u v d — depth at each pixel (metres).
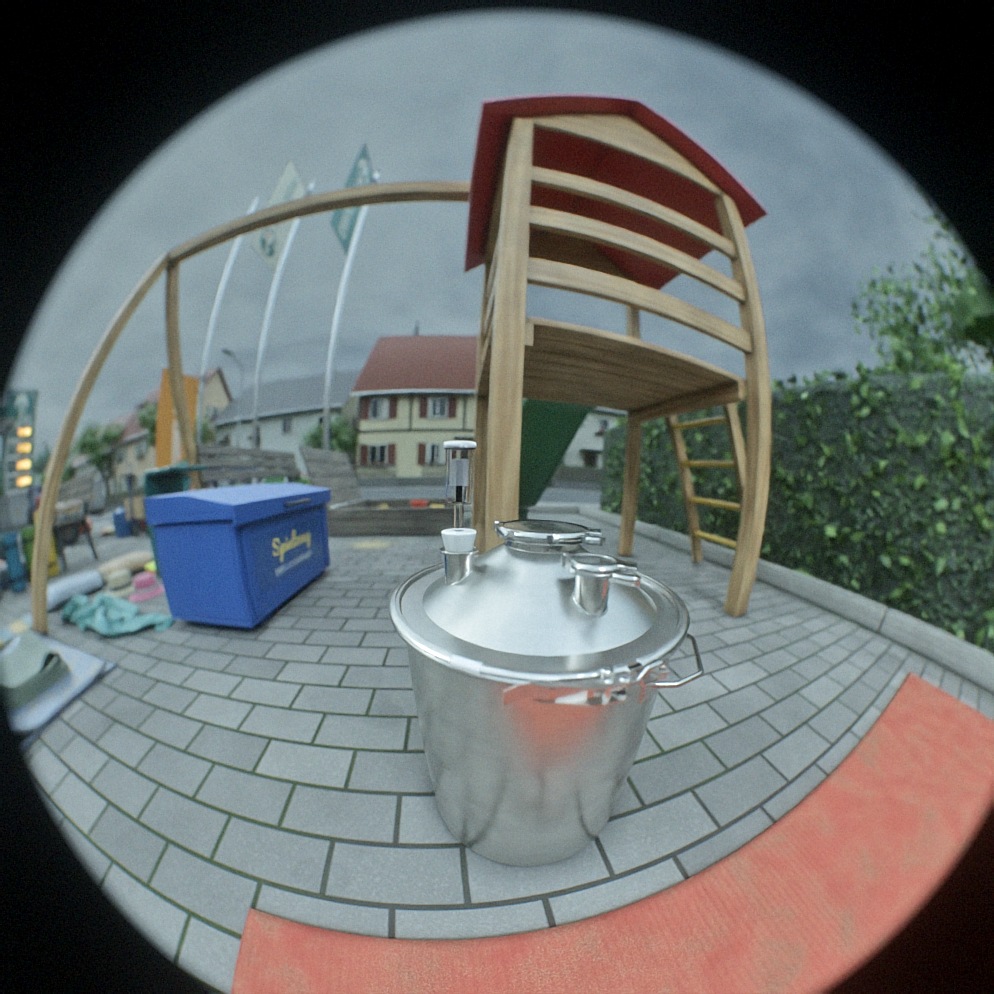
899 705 0.363
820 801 0.259
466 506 4.231
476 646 0.226
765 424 0.899
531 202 1.069
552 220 0.624
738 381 0.926
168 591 0.649
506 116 0.406
